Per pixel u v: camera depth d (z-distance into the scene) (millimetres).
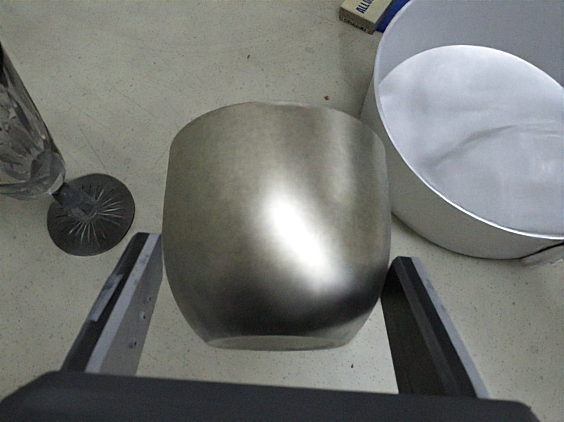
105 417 69
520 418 78
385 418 75
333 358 286
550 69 353
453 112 347
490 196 322
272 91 360
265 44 377
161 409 71
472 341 291
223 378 281
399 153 254
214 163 122
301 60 371
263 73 366
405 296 125
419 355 111
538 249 274
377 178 133
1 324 292
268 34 381
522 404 80
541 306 299
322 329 117
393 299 135
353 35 381
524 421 77
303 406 74
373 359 286
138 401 72
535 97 352
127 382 74
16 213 321
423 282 128
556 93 352
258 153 119
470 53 365
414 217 294
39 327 292
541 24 330
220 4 393
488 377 283
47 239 314
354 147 128
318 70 368
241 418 71
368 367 284
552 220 315
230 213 114
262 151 119
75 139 343
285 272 111
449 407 78
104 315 100
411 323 119
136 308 113
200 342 289
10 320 293
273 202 113
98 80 363
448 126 342
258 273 111
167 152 339
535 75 358
